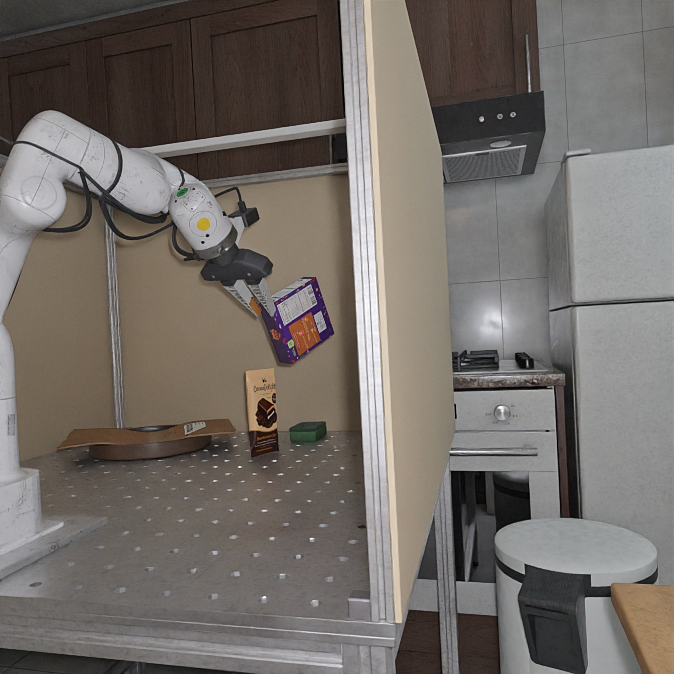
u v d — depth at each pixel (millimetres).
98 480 1044
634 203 1386
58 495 952
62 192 754
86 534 746
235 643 525
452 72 1784
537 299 2043
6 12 2410
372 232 476
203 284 1525
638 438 1395
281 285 1472
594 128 1984
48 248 1366
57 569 633
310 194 1449
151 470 1104
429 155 999
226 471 1063
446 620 1348
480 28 1760
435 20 1794
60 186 753
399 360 535
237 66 1964
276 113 1933
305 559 625
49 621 573
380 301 475
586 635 1024
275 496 879
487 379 1489
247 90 1957
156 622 533
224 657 528
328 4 1871
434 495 797
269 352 1484
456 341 2118
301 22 1904
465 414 1503
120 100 2082
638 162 1381
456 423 1510
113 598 553
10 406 712
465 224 2100
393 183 552
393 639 479
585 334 1420
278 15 1915
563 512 1487
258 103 1948
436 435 871
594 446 1420
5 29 2537
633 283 1390
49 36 2122
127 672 1500
